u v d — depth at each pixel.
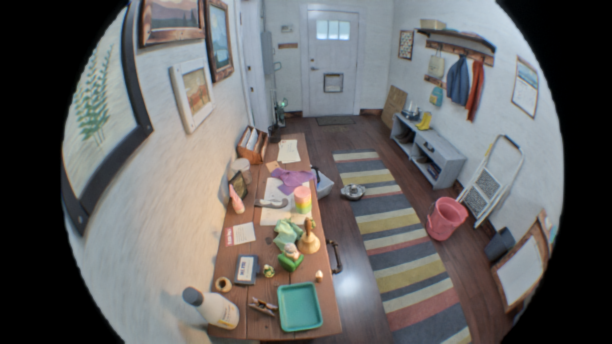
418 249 1.437
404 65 2.682
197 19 0.444
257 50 1.835
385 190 2.034
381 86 3.428
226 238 0.674
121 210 0.224
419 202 1.873
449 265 1.269
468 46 1.294
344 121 3.483
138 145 0.269
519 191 1.018
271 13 2.370
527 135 0.862
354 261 1.410
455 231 1.533
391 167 2.367
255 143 1.146
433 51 1.908
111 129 0.195
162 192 0.367
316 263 0.605
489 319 0.732
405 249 1.453
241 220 0.749
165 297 0.284
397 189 2.040
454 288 1.095
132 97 0.236
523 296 0.498
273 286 0.539
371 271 1.331
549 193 0.587
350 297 1.179
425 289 1.147
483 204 1.412
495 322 0.663
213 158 0.705
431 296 1.090
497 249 1.101
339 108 3.660
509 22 0.416
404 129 2.887
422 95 2.415
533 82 0.571
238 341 0.571
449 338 0.770
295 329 0.415
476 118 1.514
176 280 0.349
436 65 1.839
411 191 2.011
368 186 2.091
